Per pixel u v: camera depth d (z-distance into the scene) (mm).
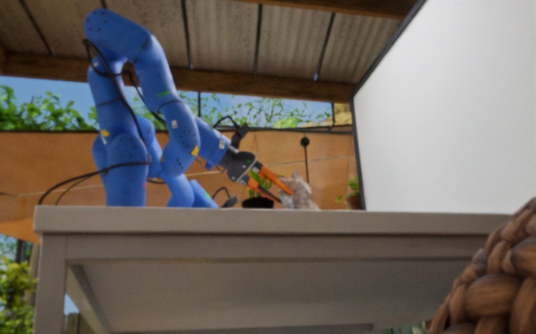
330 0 2942
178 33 3322
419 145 2067
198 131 1316
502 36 1606
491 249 333
